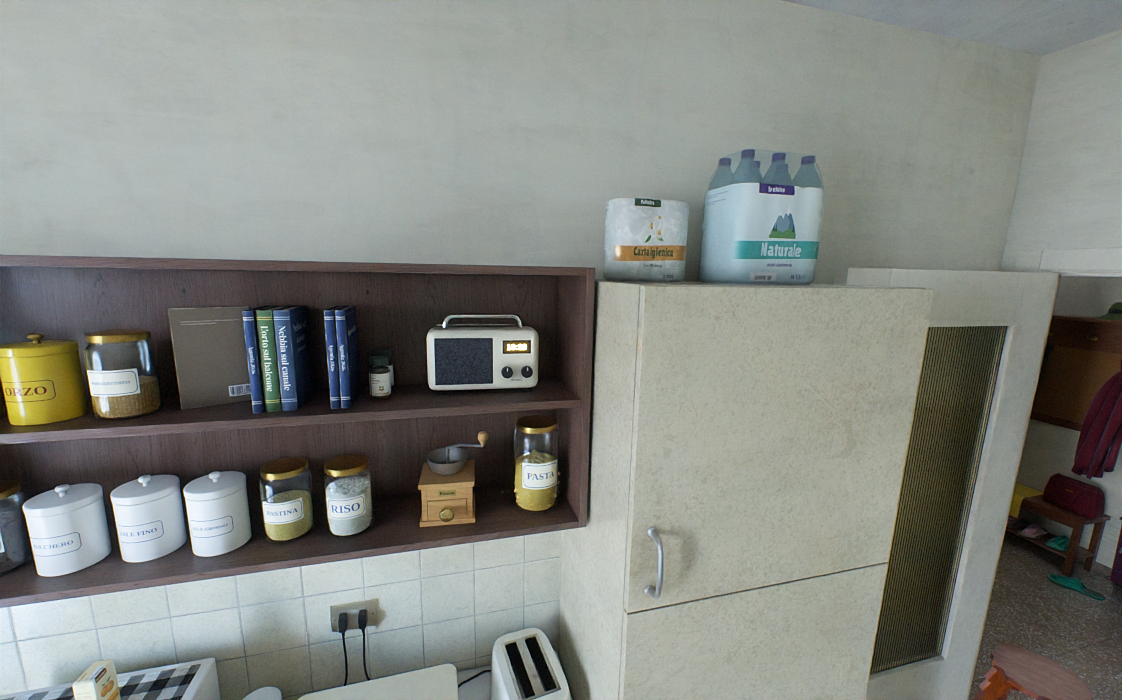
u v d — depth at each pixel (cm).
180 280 97.4
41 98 88.8
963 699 180.0
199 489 91.0
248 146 99.1
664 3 117.3
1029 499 337.9
